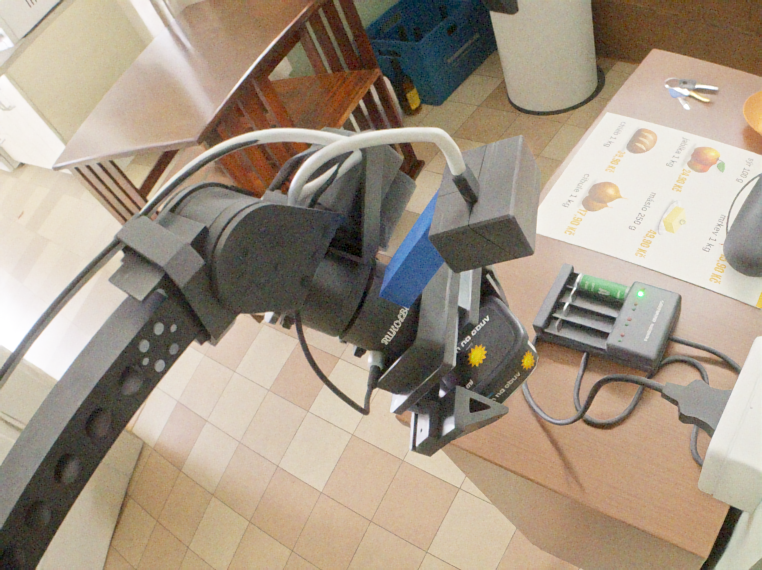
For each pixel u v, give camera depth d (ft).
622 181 2.098
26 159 6.243
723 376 1.850
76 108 4.865
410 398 1.261
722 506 1.729
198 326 0.818
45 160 5.879
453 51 5.609
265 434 4.780
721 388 1.838
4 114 4.612
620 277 1.970
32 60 3.758
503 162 0.944
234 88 2.420
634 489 1.752
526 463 1.785
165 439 4.815
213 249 0.754
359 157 0.928
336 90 3.691
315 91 3.716
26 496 0.573
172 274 0.708
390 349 1.228
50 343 5.340
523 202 0.941
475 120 5.836
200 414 4.875
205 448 4.765
